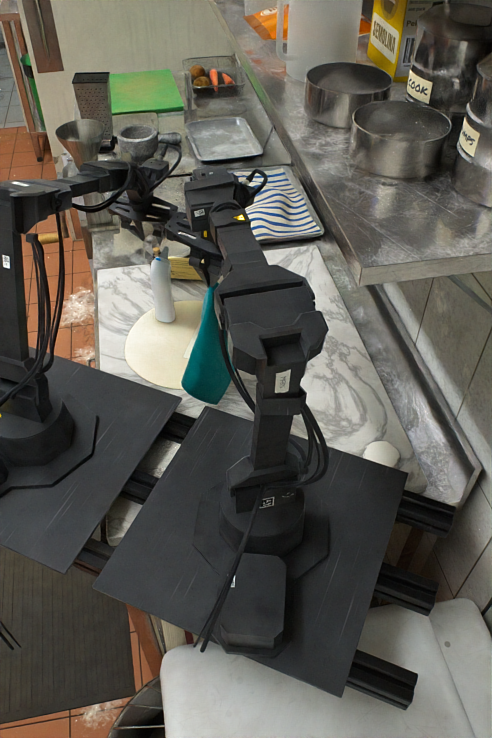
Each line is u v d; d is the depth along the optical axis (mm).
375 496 972
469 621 994
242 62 1073
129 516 997
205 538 909
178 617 834
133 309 1365
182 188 1801
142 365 1239
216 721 871
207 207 752
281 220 1631
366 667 800
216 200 758
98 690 1625
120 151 1971
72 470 1001
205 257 982
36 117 3755
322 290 1415
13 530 926
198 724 868
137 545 910
